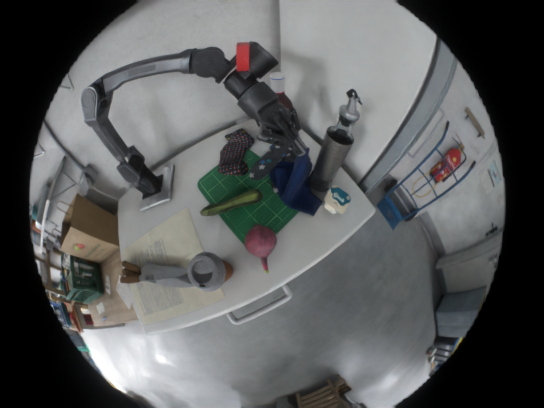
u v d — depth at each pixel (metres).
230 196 0.417
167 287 0.311
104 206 0.475
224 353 0.782
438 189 0.723
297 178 0.338
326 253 0.343
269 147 0.490
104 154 0.326
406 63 0.094
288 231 0.371
